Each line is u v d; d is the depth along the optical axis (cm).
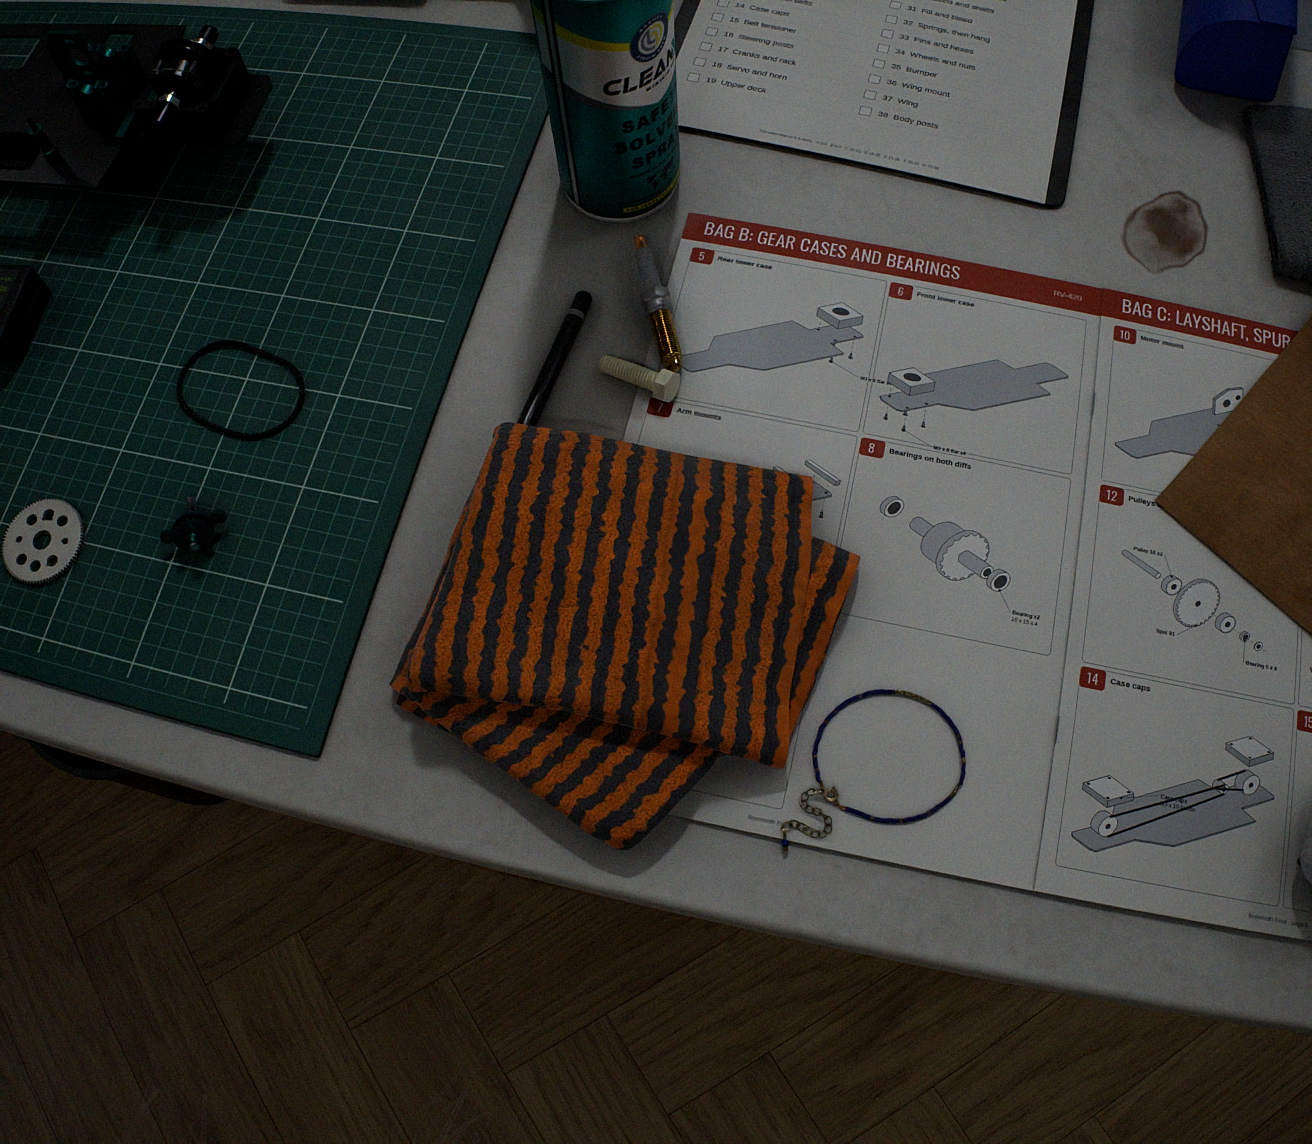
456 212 60.4
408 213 60.5
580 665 47.9
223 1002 116.6
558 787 47.6
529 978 116.9
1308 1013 44.5
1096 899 46.5
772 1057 113.3
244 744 50.4
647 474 50.7
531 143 62.0
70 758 106.8
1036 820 47.9
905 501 53.4
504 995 116.3
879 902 47.1
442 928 119.0
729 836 48.3
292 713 50.6
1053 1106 110.2
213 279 59.5
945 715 49.5
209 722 50.6
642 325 57.7
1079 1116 109.7
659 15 48.8
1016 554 52.3
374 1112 112.2
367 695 51.1
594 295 58.4
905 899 47.1
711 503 50.2
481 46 64.9
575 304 57.3
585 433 52.5
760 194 60.5
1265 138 60.2
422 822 49.0
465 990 116.6
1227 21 57.6
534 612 48.8
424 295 58.5
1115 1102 110.0
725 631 48.5
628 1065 113.4
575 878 48.0
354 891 120.7
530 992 116.4
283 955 118.3
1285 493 52.5
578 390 56.4
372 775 49.8
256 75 60.4
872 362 56.2
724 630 48.5
